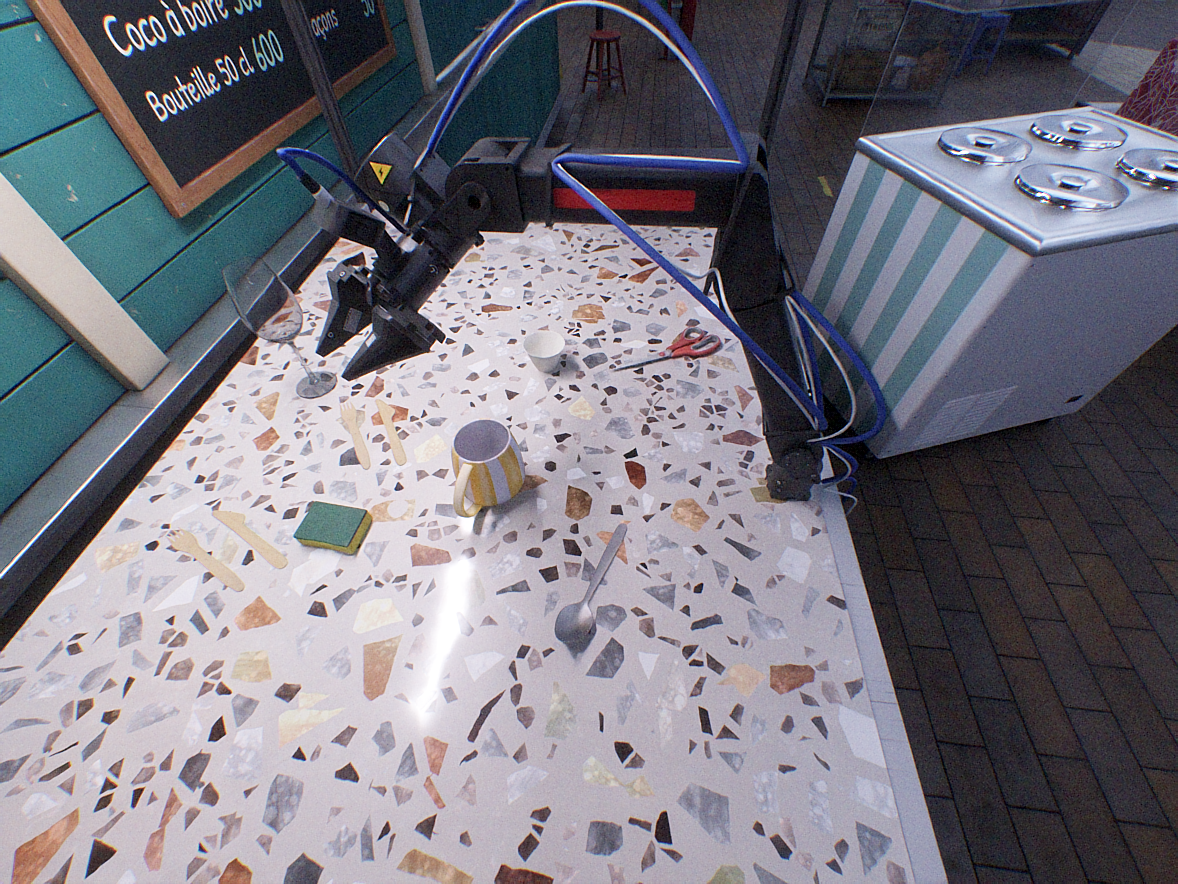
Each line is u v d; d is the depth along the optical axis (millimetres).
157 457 855
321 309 992
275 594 607
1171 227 1171
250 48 1015
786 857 438
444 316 967
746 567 616
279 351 910
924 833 449
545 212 431
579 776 480
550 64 3930
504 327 940
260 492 706
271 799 474
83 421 768
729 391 816
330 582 616
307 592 608
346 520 646
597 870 436
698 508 672
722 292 396
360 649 562
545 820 459
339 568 628
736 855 440
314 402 822
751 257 407
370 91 1484
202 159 925
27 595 681
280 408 814
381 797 473
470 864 440
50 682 547
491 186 419
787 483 649
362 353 460
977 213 1227
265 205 1105
